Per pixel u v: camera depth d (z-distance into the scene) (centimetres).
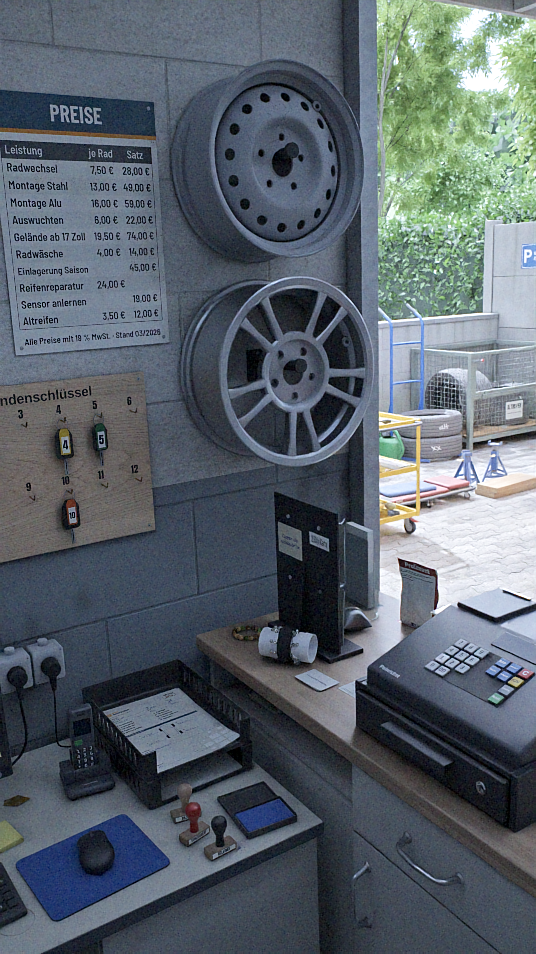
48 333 178.7
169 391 197.2
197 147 181.5
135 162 182.2
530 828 132.1
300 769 181.3
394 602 223.1
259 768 182.0
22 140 168.6
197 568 210.5
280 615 210.5
